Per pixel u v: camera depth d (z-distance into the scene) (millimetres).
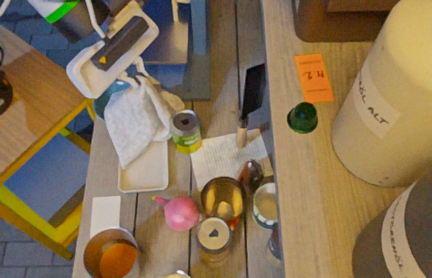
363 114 385
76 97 1175
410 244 290
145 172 975
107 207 937
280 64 530
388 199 449
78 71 783
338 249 424
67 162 1653
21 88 1186
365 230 403
